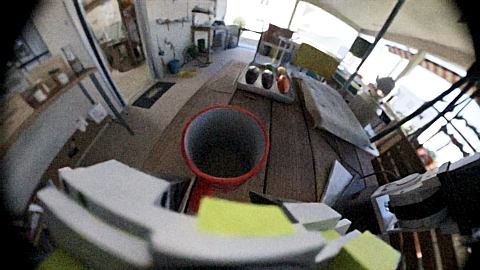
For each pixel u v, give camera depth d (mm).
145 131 1002
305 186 219
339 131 315
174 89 1496
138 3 562
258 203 94
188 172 193
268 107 348
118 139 857
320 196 210
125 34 1331
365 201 133
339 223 57
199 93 330
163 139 219
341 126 316
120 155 778
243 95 361
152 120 1102
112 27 1076
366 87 2055
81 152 414
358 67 499
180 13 1229
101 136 800
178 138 228
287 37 2107
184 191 89
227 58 2663
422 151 573
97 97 658
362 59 450
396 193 80
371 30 1477
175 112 1234
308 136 321
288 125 319
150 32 964
